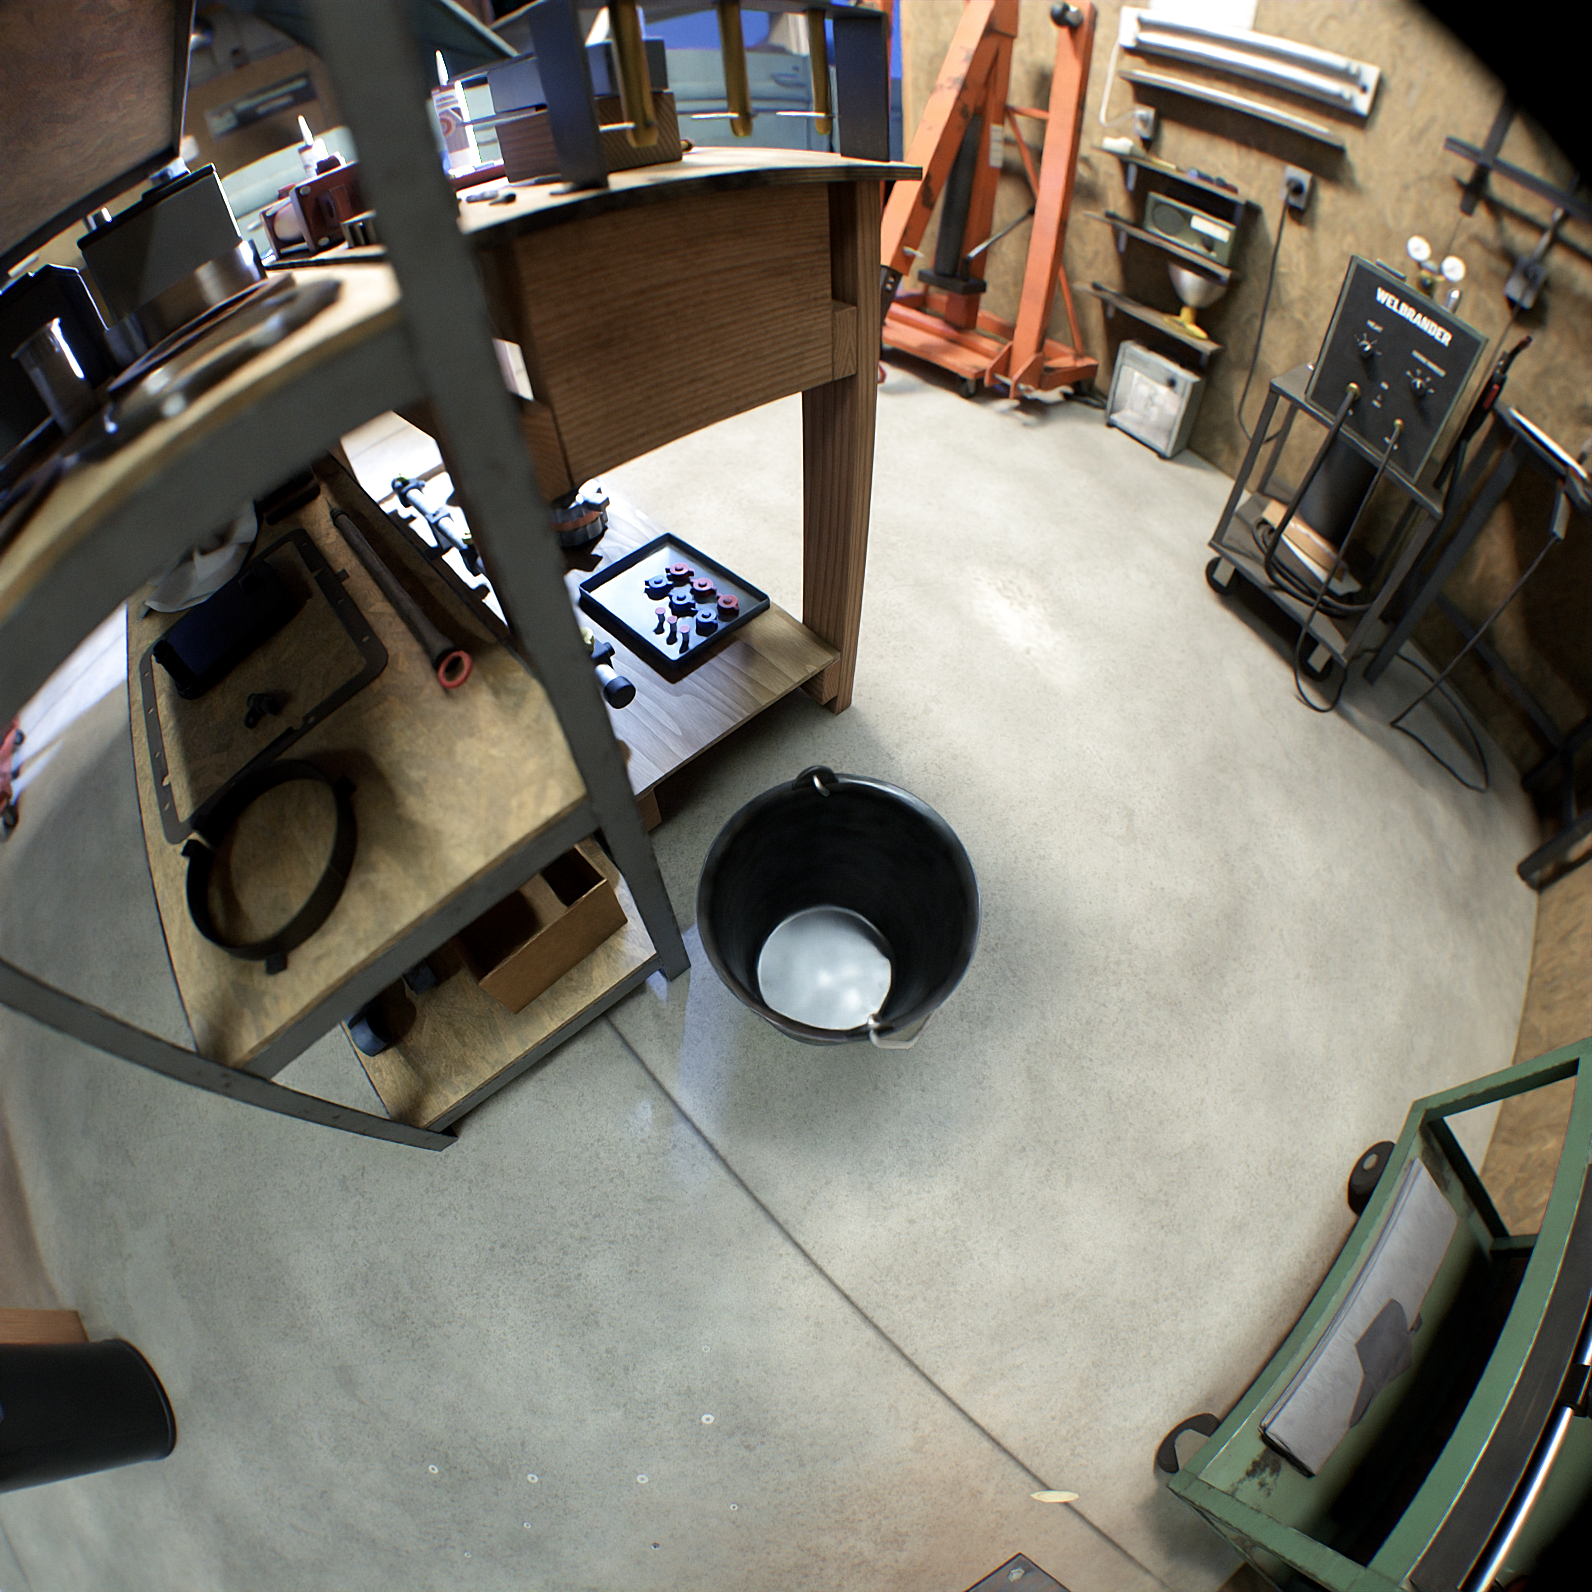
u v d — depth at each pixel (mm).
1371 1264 461
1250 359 1142
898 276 1379
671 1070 934
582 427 495
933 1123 859
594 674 460
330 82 98
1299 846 956
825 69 287
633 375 481
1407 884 870
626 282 404
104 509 177
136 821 1269
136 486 182
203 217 352
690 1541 585
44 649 190
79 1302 737
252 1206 863
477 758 581
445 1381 730
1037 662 1196
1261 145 558
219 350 251
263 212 498
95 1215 837
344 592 723
